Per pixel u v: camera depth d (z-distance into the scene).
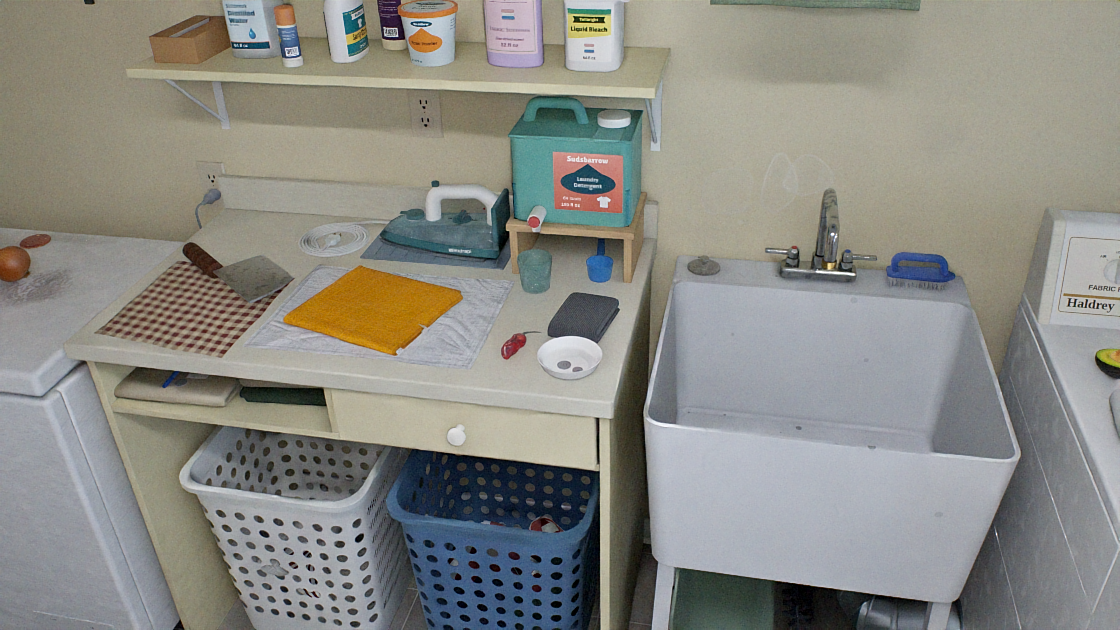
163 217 2.204
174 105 2.035
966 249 1.823
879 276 1.851
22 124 2.149
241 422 1.695
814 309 1.824
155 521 1.921
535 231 1.726
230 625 2.209
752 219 1.886
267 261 1.853
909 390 1.863
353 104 1.941
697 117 1.799
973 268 1.840
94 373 1.711
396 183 2.019
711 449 1.469
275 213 2.095
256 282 1.776
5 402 1.709
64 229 2.290
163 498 1.942
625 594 2.040
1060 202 1.735
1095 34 1.572
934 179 1.763
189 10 1.907
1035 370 1.571
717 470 1.492
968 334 1.723
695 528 1.580
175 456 1.972
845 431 1.918
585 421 1.498
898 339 1.816
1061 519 1.387
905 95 1.693
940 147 1.729
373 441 1.623
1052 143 1.682
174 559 2.000
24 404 1.701
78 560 1.925
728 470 1.487
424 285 1.757
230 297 1.768
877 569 1.545
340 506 1.842
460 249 1.858
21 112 2.132
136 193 2.184
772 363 1.901
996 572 1.687
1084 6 1.553
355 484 2.308
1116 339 1.536
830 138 1.765
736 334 1.887
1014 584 1.579
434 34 1.634
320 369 1.553
